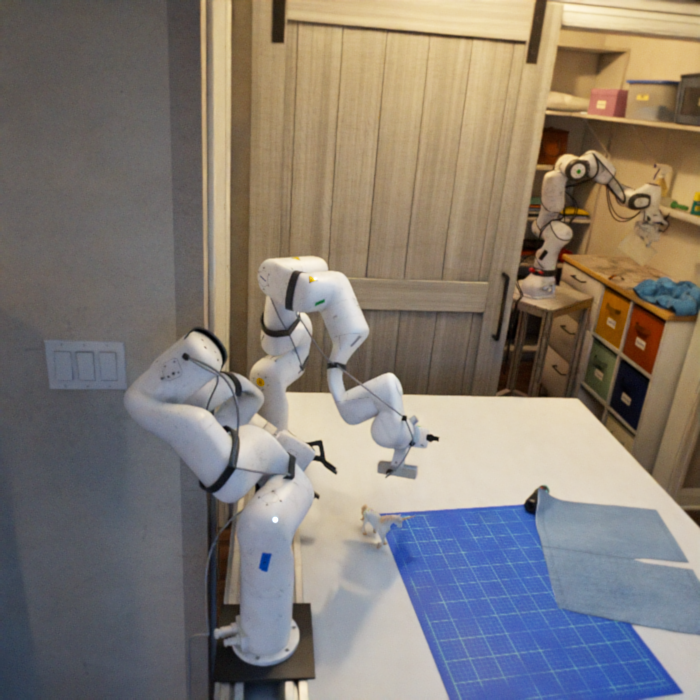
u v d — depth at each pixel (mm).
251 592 1130
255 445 1135
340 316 1387
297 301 1376
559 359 3989
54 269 1321
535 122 2334
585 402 3784
